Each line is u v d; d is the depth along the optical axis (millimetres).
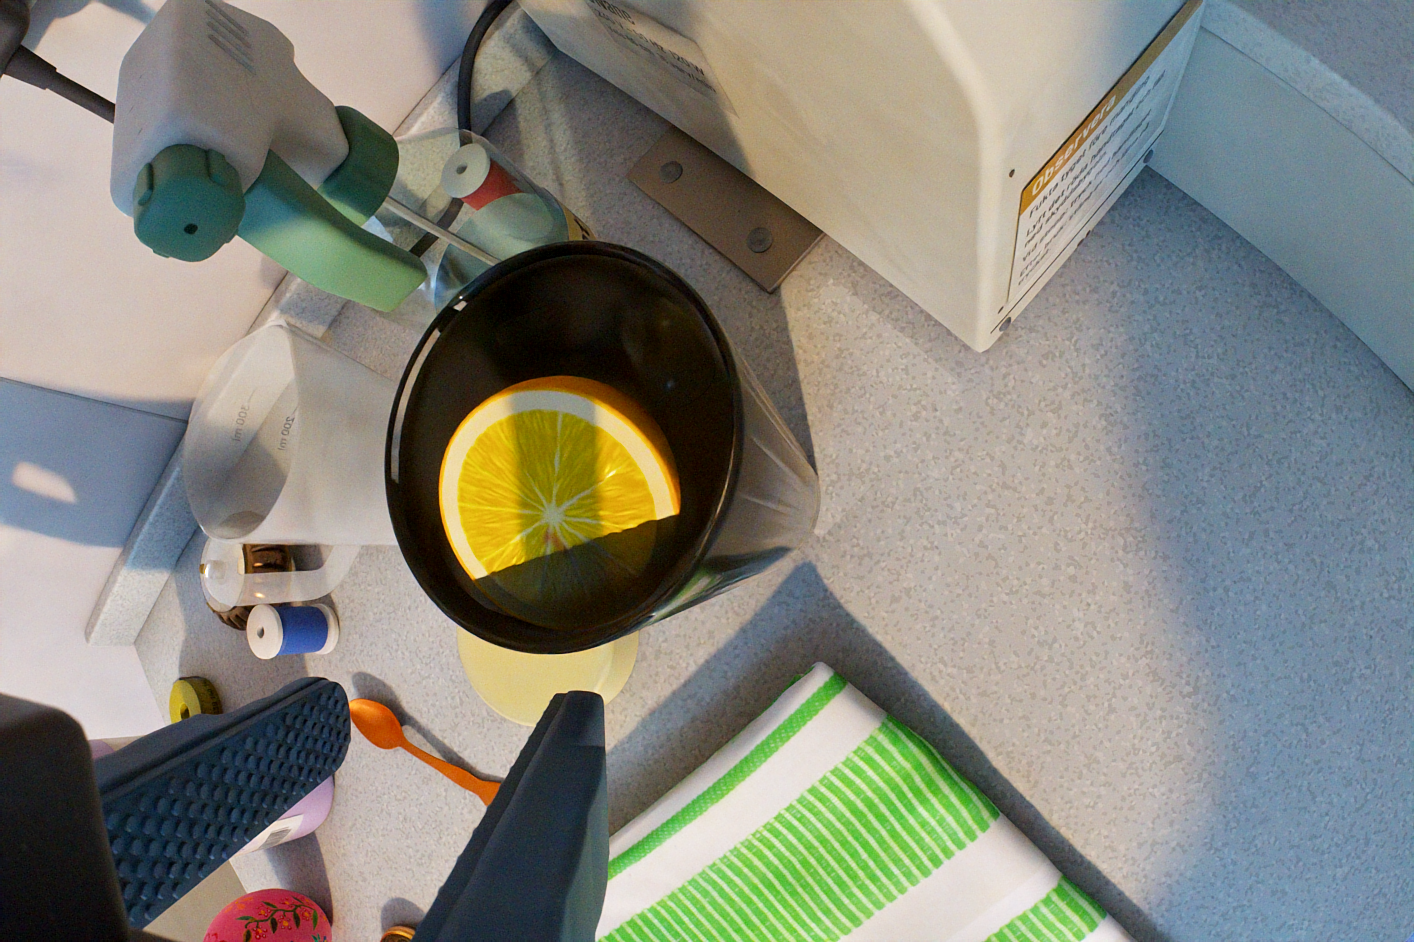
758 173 271
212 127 108
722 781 240
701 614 280
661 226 318
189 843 94
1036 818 220
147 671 416
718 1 148
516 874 77
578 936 78
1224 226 230
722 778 240
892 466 263
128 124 108
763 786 237
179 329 330
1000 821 215
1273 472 211
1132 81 146
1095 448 237
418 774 315
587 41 281
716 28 165
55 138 217
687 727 273
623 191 330
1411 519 186
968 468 253
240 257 331
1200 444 223
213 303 336
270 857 345
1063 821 217
